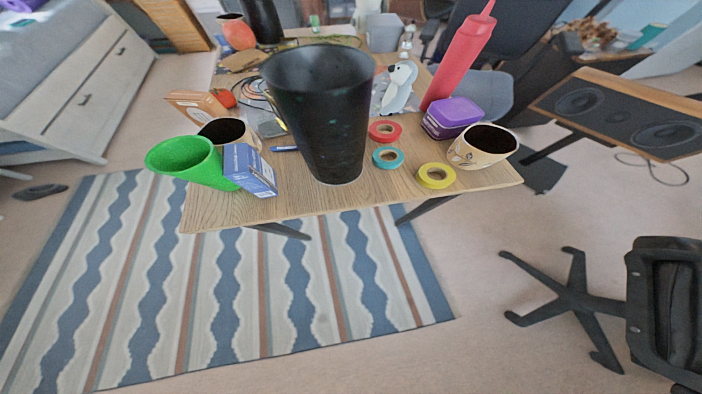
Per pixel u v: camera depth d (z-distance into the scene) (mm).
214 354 756
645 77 1721
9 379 724
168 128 1438
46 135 1028
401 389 703
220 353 757
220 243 982
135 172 1222
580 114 784
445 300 842
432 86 352
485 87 912
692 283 425
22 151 1129
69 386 712
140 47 1790
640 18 1267
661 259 478
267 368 736
